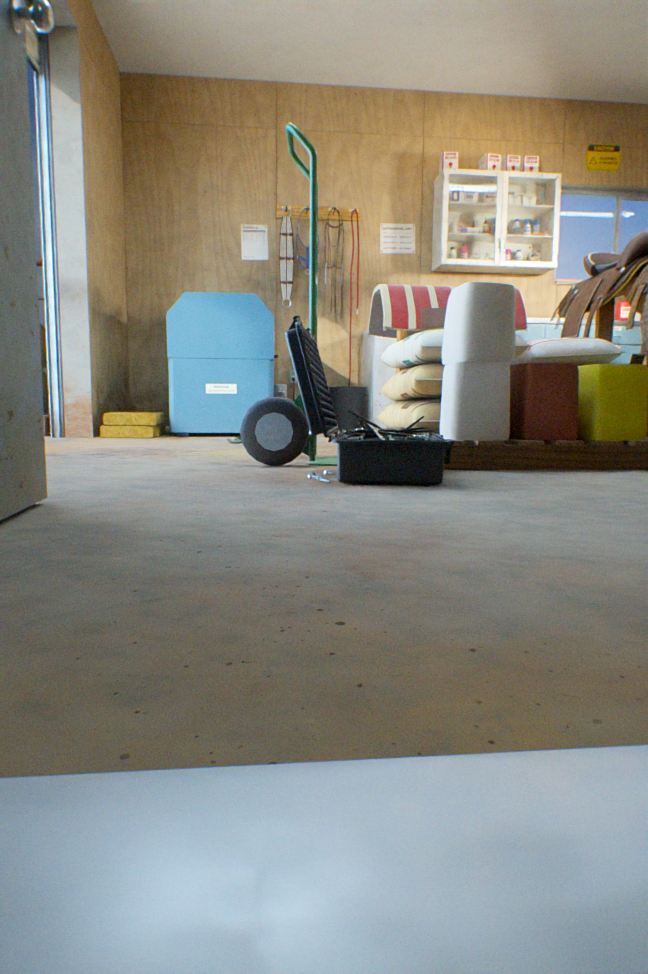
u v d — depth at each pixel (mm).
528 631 631
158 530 1121
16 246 1232
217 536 1074
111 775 379
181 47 4654
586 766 386
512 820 335
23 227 1274
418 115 5279
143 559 912
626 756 398
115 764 393
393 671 534
